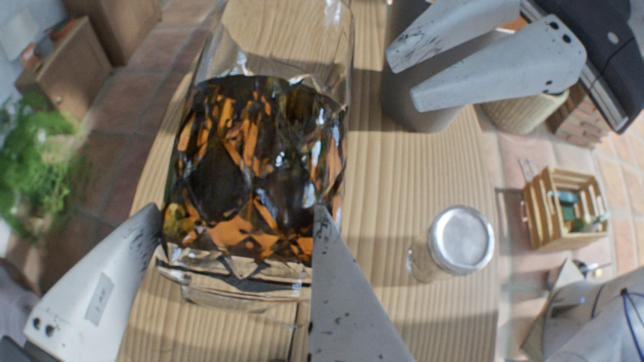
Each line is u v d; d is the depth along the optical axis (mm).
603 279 911
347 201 481
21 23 586
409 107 496
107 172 1071
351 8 750
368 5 765
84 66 1081
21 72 799
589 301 298
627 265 933
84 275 71
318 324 66
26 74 785
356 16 730
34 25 686
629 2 61
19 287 527
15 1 561
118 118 1208
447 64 370
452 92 109
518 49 91
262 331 382
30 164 671
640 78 57
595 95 83
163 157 504
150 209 109
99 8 991
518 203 1094
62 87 960
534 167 1181
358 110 569
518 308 885
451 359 364
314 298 74
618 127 74
